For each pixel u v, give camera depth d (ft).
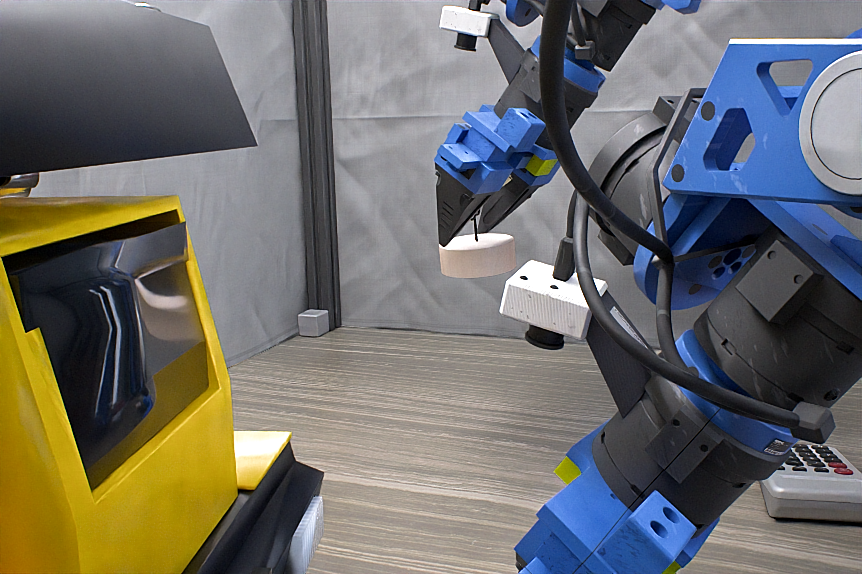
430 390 2.706
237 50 2.975
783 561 1.642
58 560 0.392
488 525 1.809
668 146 1.097
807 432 0.964
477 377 2.828
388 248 3.465
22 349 0.375
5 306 0.370
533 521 1.822
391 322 3.524
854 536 1.732
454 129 1.945
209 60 0.661
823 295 0.951
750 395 1.055
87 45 0.471
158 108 0.534
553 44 0.573
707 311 1.094
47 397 0.386
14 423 0.380
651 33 2.935
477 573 1.622
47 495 0.386
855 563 1.630
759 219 1.113
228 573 0.558
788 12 2.761
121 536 0.432
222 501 0.579
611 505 1.100
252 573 0.550
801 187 0.891
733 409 0.982
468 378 2.819
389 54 3.306
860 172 0.821
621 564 0.989
